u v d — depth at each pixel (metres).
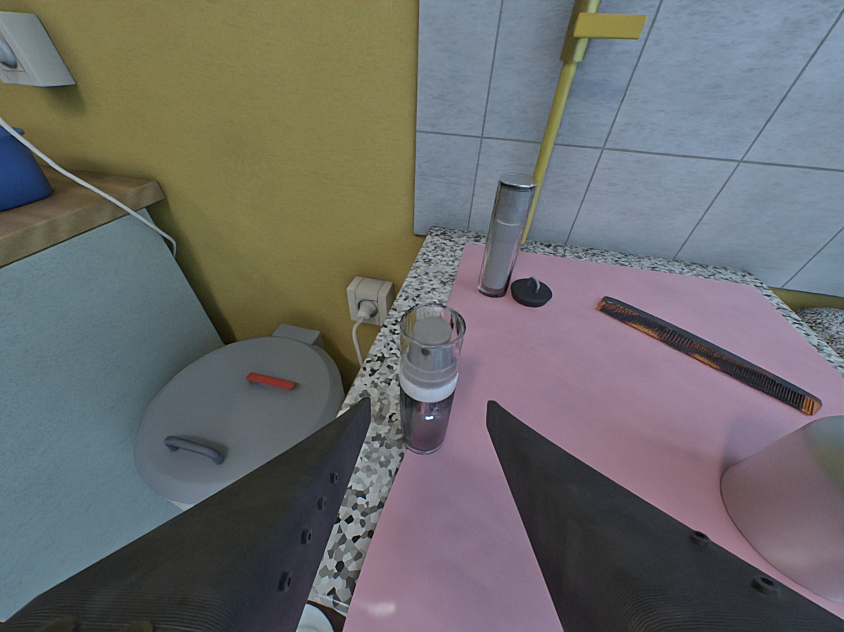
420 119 0.402
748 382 0.272
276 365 0.598
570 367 0.282
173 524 0.054
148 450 0.472
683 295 0.374
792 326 0.337
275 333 0.672
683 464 0.219
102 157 0.574
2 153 0.438
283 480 0.068
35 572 0.507
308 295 0.684
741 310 0.356
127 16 0.413
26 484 0.475
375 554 0.172
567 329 0.321
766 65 0.301
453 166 0.430
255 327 0.814
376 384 0.262
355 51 0.378
